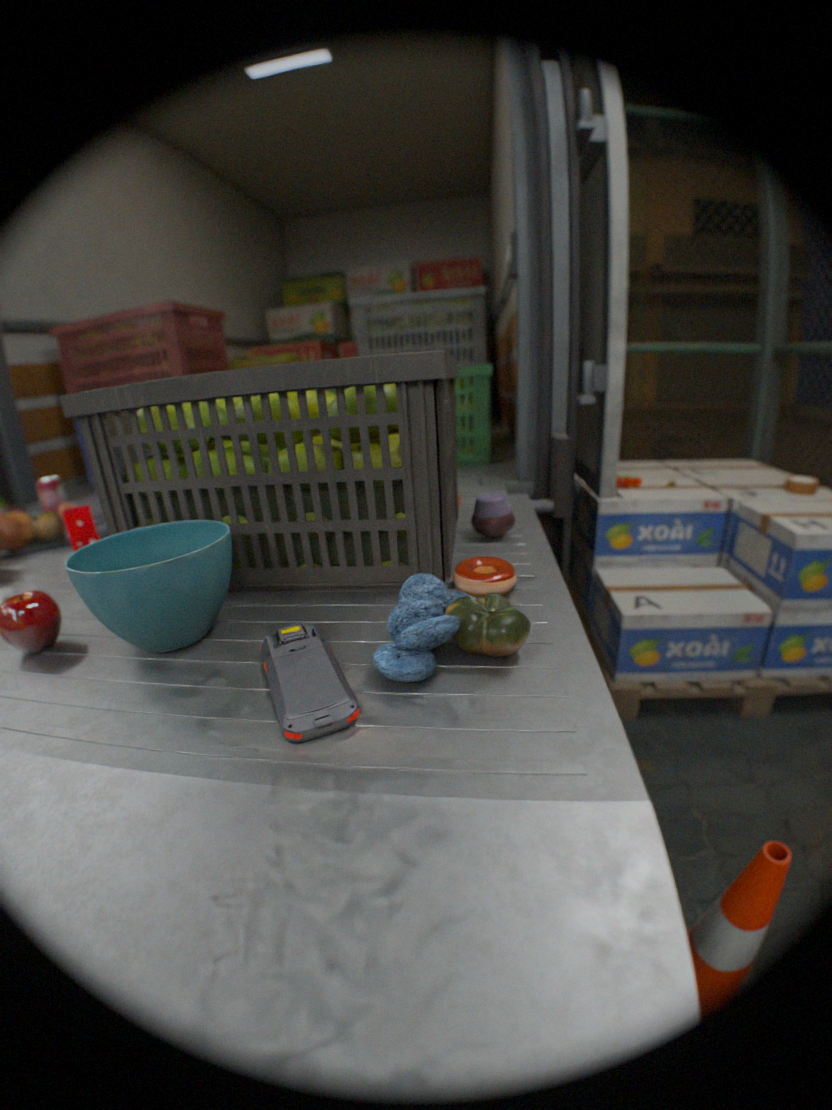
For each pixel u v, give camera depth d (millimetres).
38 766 358
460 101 2044
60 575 793
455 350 1760
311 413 705
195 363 1555
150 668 496
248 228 3068
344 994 219
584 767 333
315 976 228
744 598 1406
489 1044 194
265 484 600
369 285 3398
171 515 634
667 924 233
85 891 267
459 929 245
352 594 641
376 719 399
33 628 508
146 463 609
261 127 2132
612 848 276
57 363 1603
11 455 1400
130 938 243
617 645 1440
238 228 2930
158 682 468
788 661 1372
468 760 349
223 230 2745
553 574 659
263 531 626
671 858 1023
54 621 532
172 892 270
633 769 328
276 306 3589
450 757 355
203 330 1598
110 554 558
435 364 509
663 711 1508
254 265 3190
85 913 254
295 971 230
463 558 740
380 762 353
